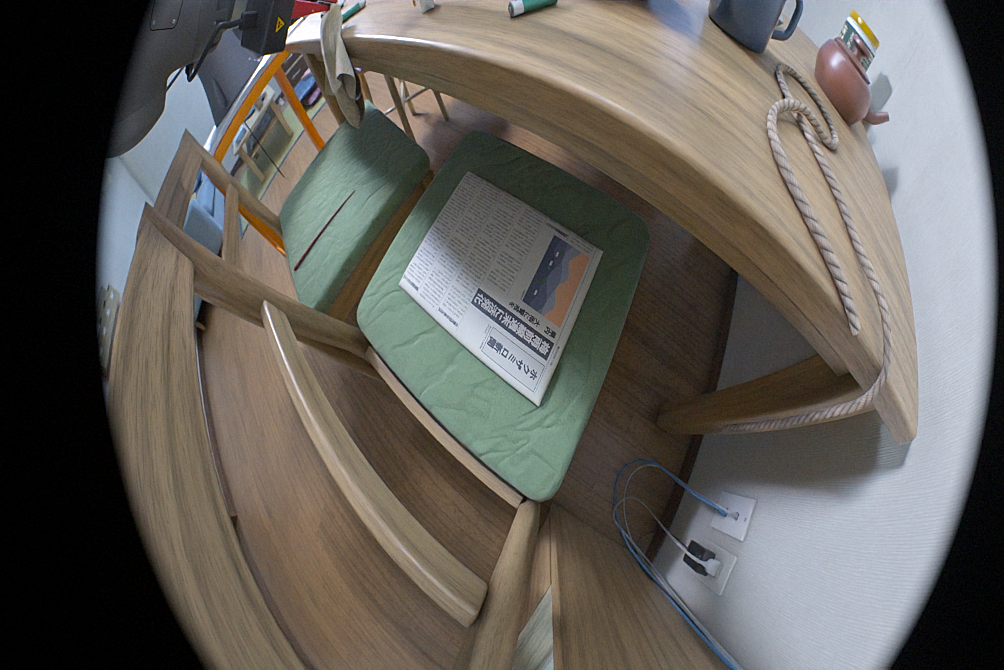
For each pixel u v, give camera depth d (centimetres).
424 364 34.0
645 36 15.3
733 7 15.2
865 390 8.6
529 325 35.0
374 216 42.6
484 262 38.1
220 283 11.2
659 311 81.7
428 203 42.8
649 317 81.2
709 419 42.9
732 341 68.4
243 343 74.0
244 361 70.9
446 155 104.4
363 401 71.5
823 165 11.6
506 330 34.7
